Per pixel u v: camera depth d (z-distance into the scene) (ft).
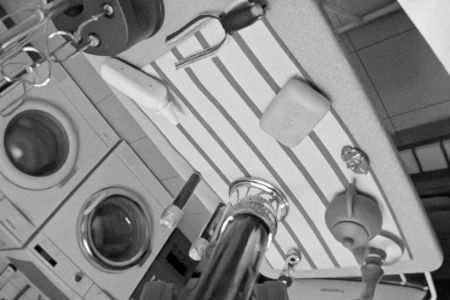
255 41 1.539
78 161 6.560
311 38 1.431
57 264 5.770
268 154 1.905
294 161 1.859
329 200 1.922
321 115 1.526
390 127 4.760
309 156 1.798
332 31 1.407
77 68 6.665
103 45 1.587
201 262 9.199
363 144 1.627
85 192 6.450
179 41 1.706
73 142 6.404
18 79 1.133
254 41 1.541
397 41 4.050
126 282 6.589
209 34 1.610
